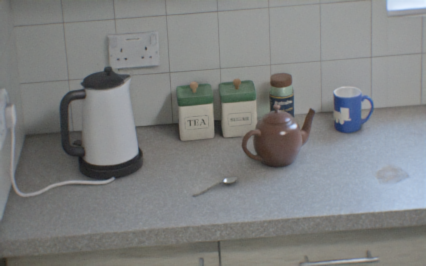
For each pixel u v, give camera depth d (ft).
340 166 9.565
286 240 8.982
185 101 10.121
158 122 10.629
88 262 8.970
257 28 10.377
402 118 10.418
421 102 10.676
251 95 10.137
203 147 10.100
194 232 8.781
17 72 10.325
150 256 8.976
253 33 10.390
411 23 10.424
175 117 10.620
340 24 10.398
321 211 8.843
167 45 10.392
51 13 10.251
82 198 9.316
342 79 10.570
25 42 10.327
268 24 10.369
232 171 9.607
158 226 8.784
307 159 9.733
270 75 10.527
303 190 9.196
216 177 9.519
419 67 10.564
